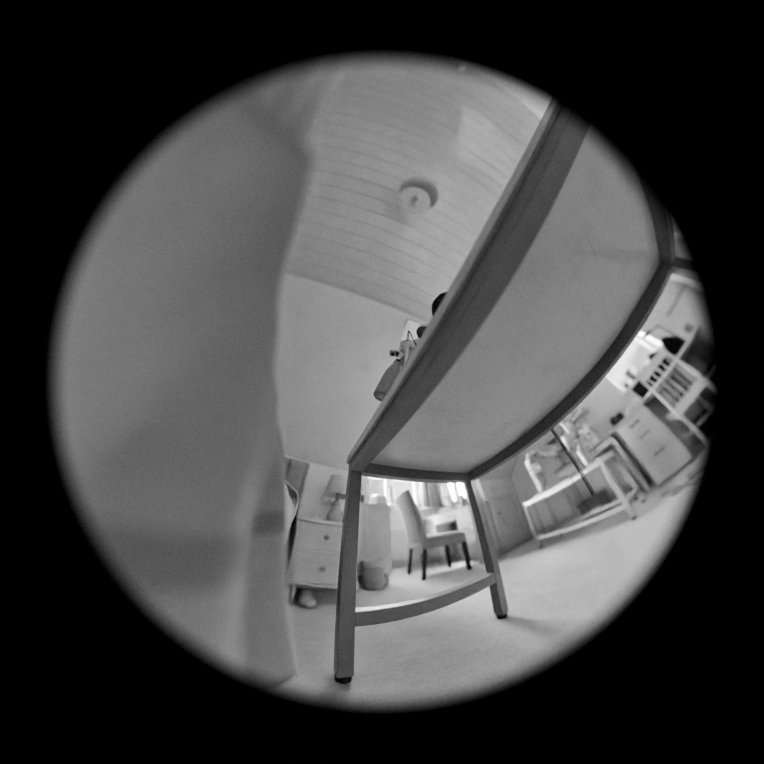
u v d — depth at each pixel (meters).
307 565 0.582
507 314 0.276
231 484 0.058
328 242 1.291
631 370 0.855
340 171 0.842
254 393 0.096
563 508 1.202
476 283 0.218
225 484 0.055
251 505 0.067
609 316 0.231
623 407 0.893
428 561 1.711
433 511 2.480
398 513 2.294
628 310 0.200
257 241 0.053
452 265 1.429
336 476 1.272
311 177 0.850
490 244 0.195
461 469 0.749
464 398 0.420
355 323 1.634
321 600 0.499
